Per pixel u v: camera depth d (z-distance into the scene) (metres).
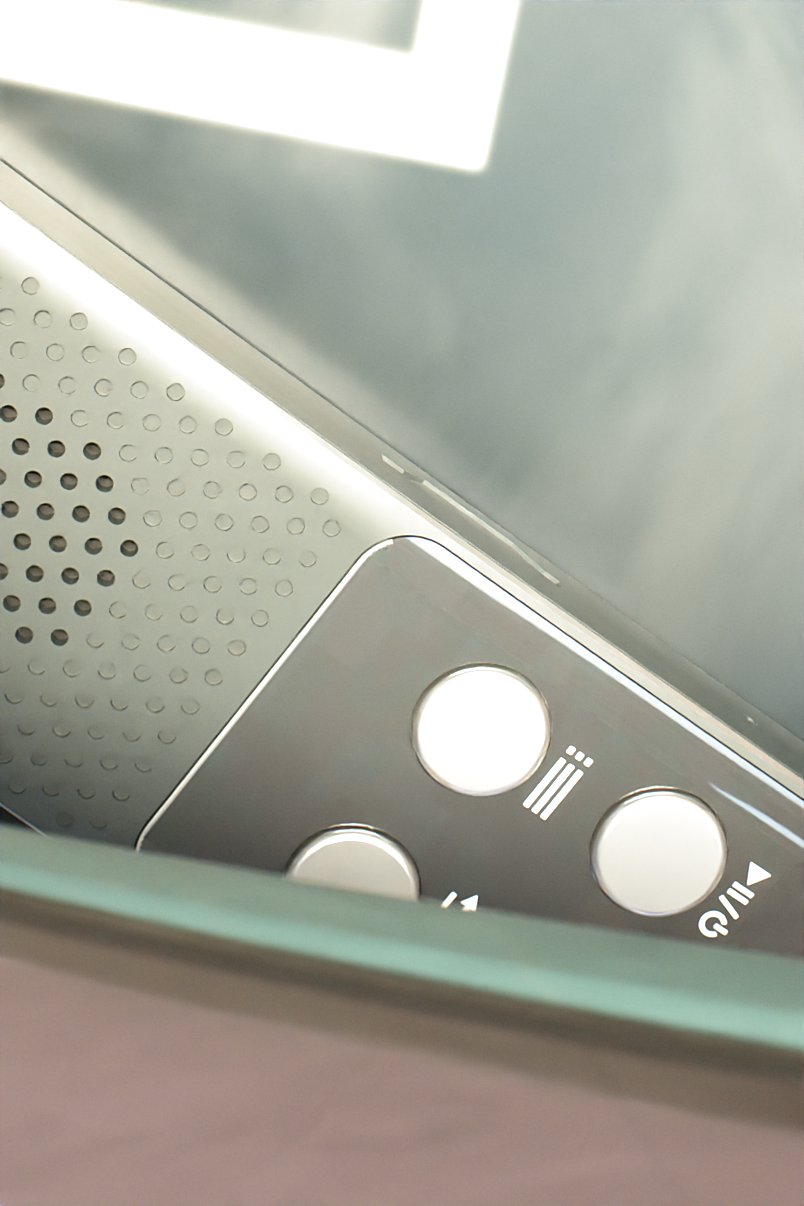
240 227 0.143
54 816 0.134
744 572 0.147
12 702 0.134
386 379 0.145
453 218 0.144
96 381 0.132
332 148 0.143
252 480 0.133
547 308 0.145
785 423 0.146
